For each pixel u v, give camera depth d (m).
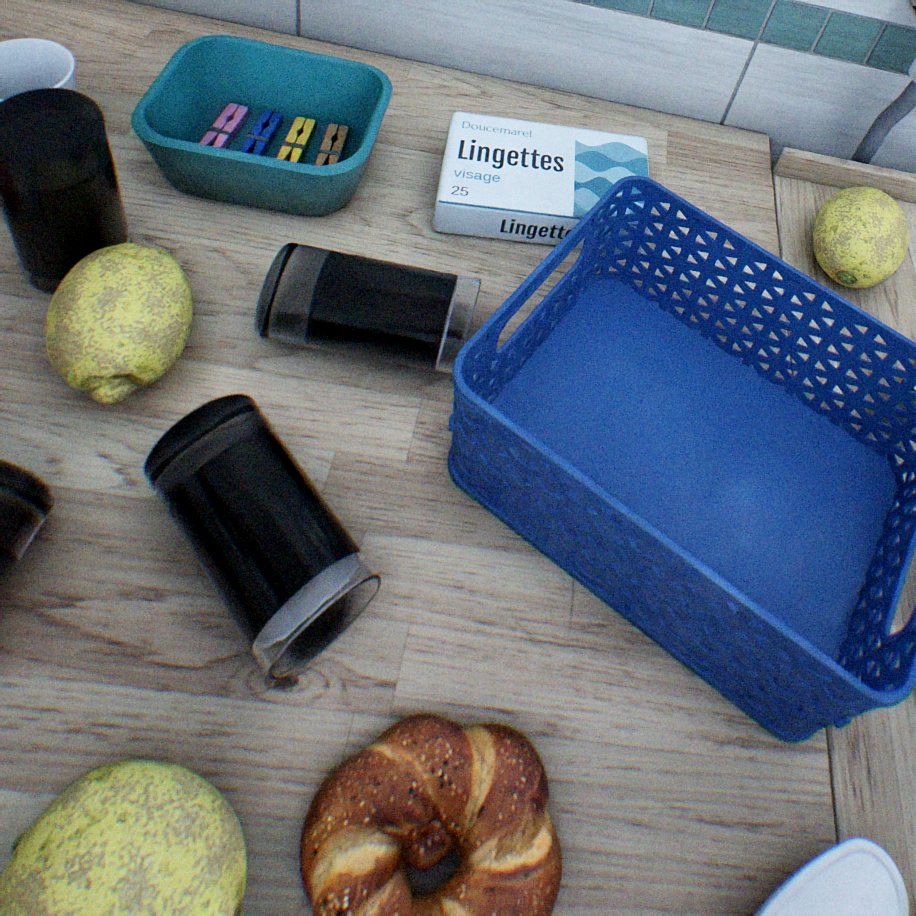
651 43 0.774
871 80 0.790
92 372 0.481
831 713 0.425
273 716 0.426
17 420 0.497
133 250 0.522
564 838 0.418
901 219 0.699
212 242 0.611
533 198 0.655
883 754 0.475
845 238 0.679
